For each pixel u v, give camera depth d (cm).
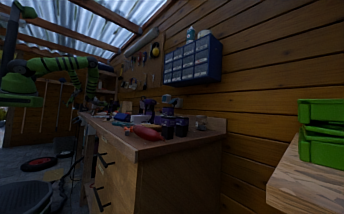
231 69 76.8
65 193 133.3
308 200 9.2
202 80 80.9
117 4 145.8
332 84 47.2
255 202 61.3
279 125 57.3
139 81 168.2
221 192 74.5
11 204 85.2
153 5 143.8
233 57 76.6
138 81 170.6
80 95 330.6
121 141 42.8
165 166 44.3
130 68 197.5
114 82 266.7
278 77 59.2
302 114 17.8
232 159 71.2
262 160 60.7
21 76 76.0
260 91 64.2
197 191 57.4
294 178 12.4
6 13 155.0
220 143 73.3
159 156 42.5
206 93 89.8
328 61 48.2
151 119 91.2
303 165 15.9
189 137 55.7
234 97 73.8
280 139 56.6
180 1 121.4
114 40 231.6
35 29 206.7
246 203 64.1
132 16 168.7
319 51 50.2
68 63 89.2
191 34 91.0
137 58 180.6
